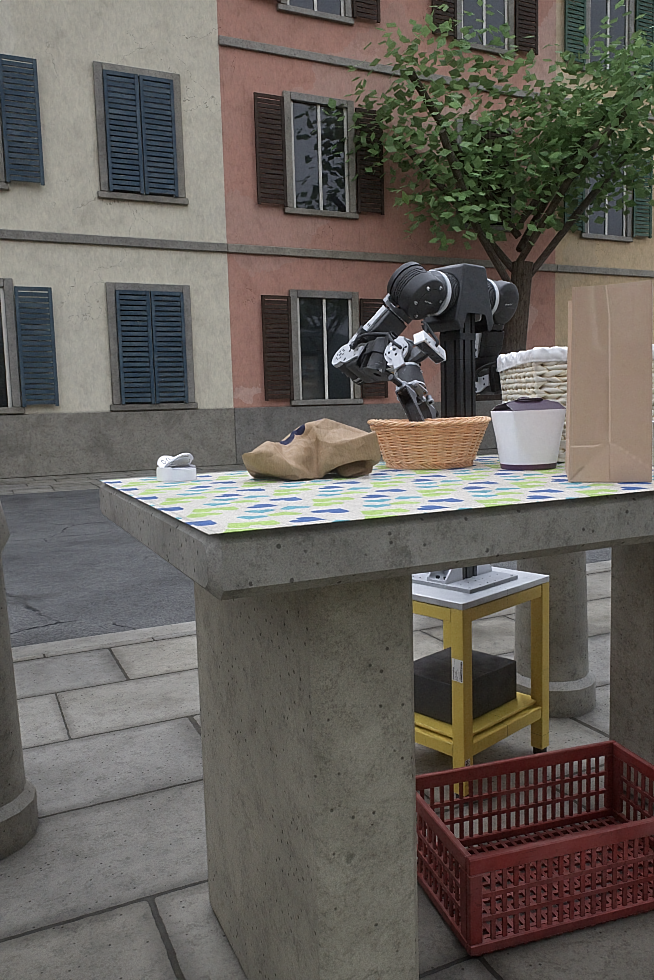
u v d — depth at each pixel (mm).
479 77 12701
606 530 966
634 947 1306
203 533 788
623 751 1640
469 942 1276
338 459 1233
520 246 12792
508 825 1621
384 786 954
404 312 1752
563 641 2247
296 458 1233
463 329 1864
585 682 2277
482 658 2028
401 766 962
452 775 1565
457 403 1871
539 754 1627
